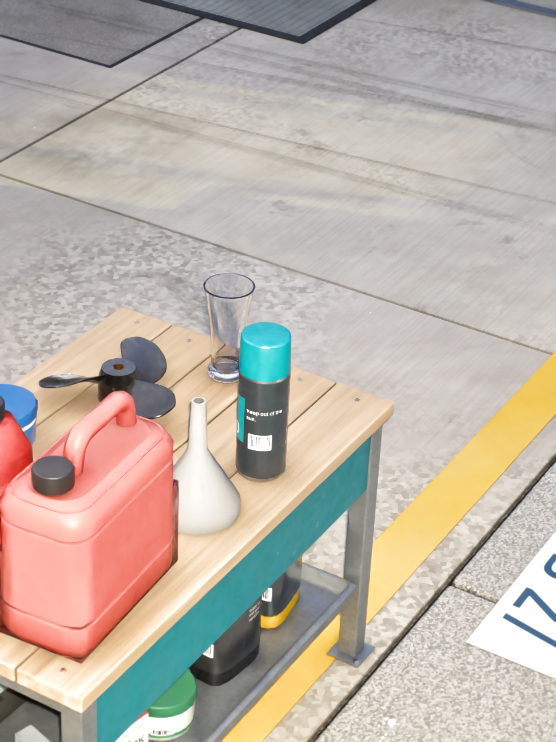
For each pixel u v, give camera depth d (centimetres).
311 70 464.1
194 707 239.3
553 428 327.9
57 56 464.9
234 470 236.0
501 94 455.9
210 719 241.2
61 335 348.3
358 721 261.0
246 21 489.4
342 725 260.2
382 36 485.8
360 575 263.8
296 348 347.8
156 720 235.1
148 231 385.9
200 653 224.3
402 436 323.7
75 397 249.7
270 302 362.4
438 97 452.7
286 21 490.7
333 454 240.0
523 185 412.2
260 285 368.1
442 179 413.2
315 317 358.1
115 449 203.6
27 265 371.2
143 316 268.4
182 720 236.7
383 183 410.2
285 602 256.8
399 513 304.0
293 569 256.4
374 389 336.5
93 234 383.8
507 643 276.4
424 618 281.1
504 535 300.0
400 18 497.5
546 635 278.4
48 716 240.5
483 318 360.4
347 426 245.8
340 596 261.3
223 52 471.8
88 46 471.3
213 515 223.6
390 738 258.3
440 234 390.2
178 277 369.5
